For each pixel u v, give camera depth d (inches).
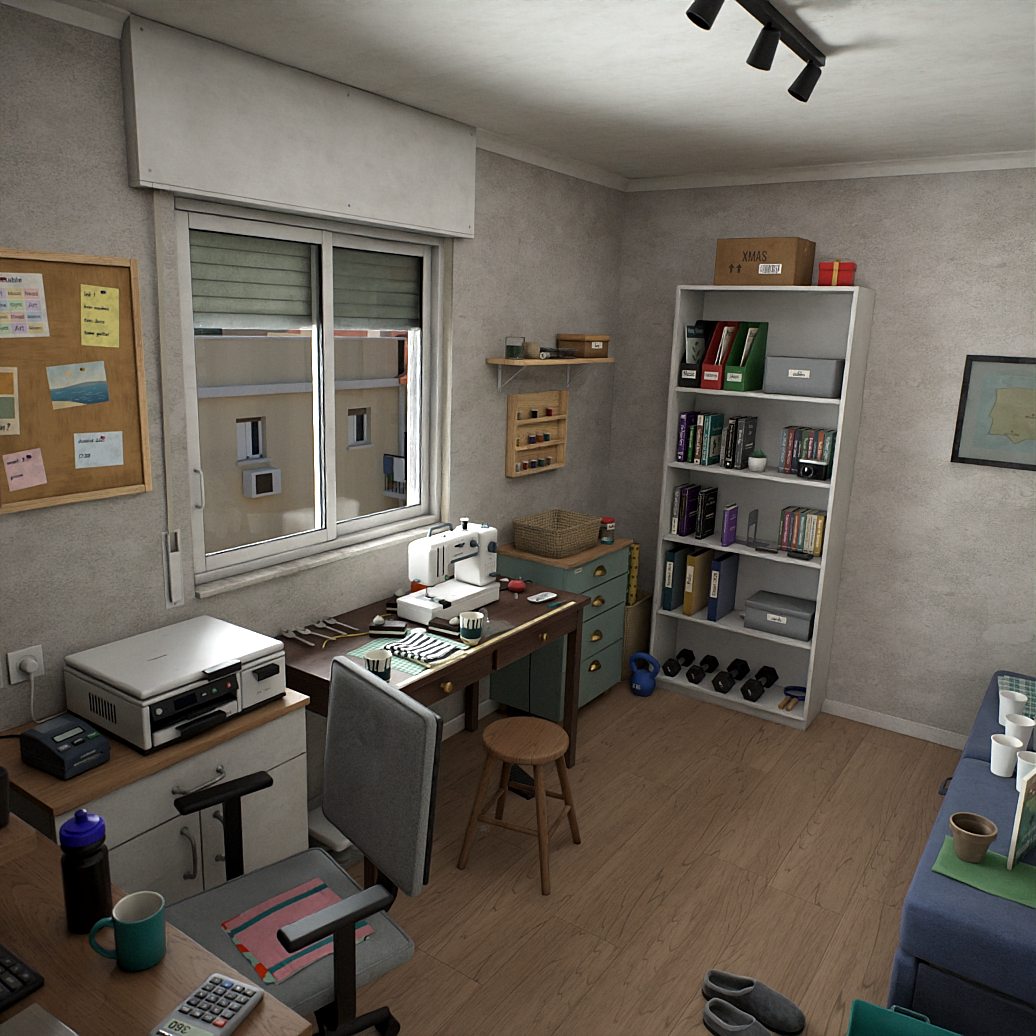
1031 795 88.12
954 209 136.74
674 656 178.08
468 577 126.94
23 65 77.04
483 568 125.52
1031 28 77.93
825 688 161.06
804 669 162.85
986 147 127.41
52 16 78.04
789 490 158.77
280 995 67.18
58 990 53.00
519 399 149.21
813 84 86.13
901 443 147.06
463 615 112.10
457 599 120.39
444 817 123.81
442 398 135.25
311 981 68.69
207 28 86.06
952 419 141.93
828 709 161.78
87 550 89.15
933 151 131.49
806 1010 90.99
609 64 93.25
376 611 122.94
